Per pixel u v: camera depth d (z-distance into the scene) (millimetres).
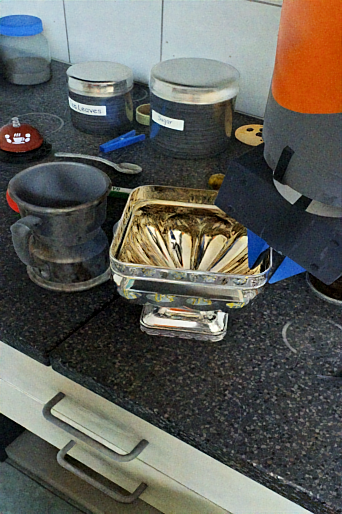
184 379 513
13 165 781
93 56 1021
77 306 578
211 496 591
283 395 503
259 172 350
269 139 296
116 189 725
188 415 484
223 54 875
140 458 632
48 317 565
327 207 325
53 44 1054
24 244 509
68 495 1178
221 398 498
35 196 571
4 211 699
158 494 690
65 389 609
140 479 688
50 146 814
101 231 586
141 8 898
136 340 546
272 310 583
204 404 493
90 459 749
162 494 681
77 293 593
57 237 534
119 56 989
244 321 570
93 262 578
